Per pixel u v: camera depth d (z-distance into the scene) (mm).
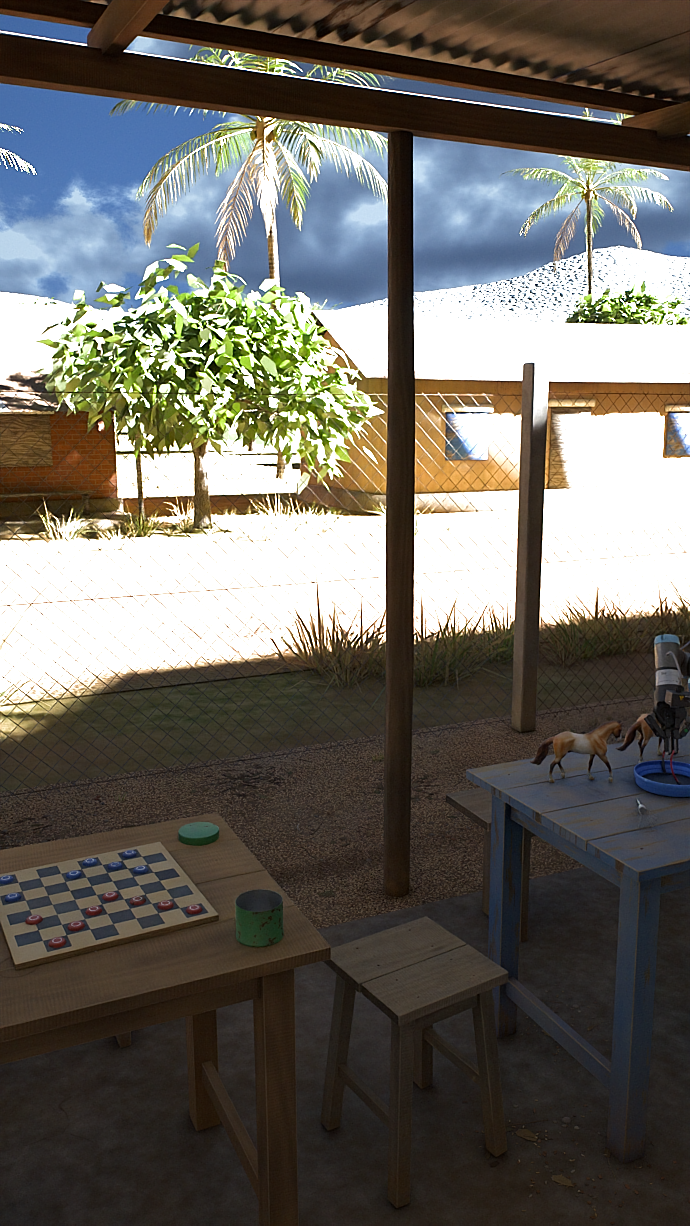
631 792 2373
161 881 1902
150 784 4501
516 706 5222
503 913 2540
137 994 1547
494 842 2540
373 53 2903
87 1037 1597
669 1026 2654
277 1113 1757
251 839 3891
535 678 5181
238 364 13860
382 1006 2010
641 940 2061
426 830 3964
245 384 14871
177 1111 2339
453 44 2874
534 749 4944
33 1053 1563
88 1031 1596
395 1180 2035
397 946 2223
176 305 13415
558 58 2994
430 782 4498
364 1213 2032
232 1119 2062
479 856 3721
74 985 1570
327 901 3377
